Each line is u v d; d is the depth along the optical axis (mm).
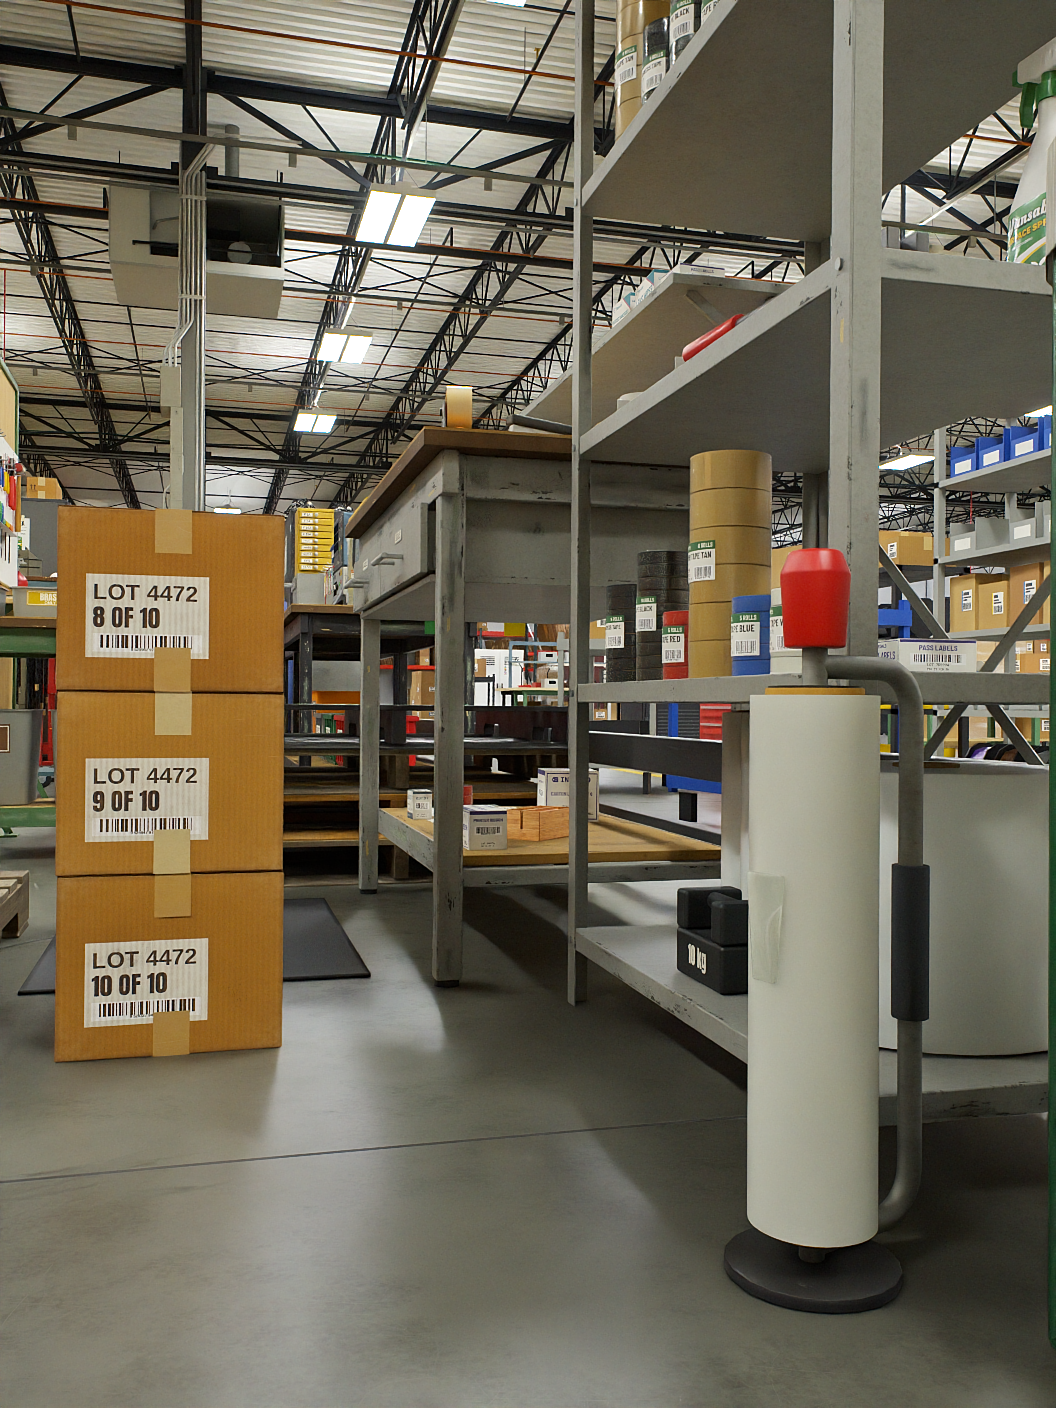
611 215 2017
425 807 2831
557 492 2162
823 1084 1003
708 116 1678
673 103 1643
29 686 5931
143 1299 1000
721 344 1439
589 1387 875
